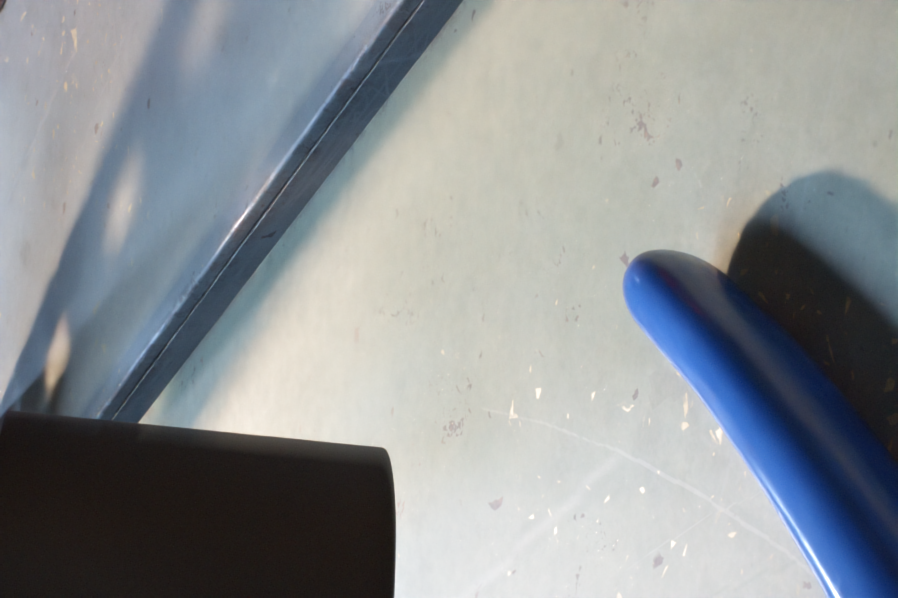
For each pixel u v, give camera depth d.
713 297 0.200
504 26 0.264
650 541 0.225
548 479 0.246
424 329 0.278
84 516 0.082
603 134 0.240
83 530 0.082
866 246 0.195
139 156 0.393
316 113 0.317
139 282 0.387
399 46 0.303
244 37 0.347
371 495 0.085
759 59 0.213
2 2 0.490
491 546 0.257
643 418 0.228
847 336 0.197
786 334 0.198
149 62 0.391
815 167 0.203
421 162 0.283
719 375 0.191
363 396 0.294
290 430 0.317
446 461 0.270
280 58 0.332
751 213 0.212
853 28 0.199
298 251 0.319
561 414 0.244
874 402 0.193
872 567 0.171
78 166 0.428
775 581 0.204
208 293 0.365
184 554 0.082
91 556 0.081
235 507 0.084
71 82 0.437
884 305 0.192
